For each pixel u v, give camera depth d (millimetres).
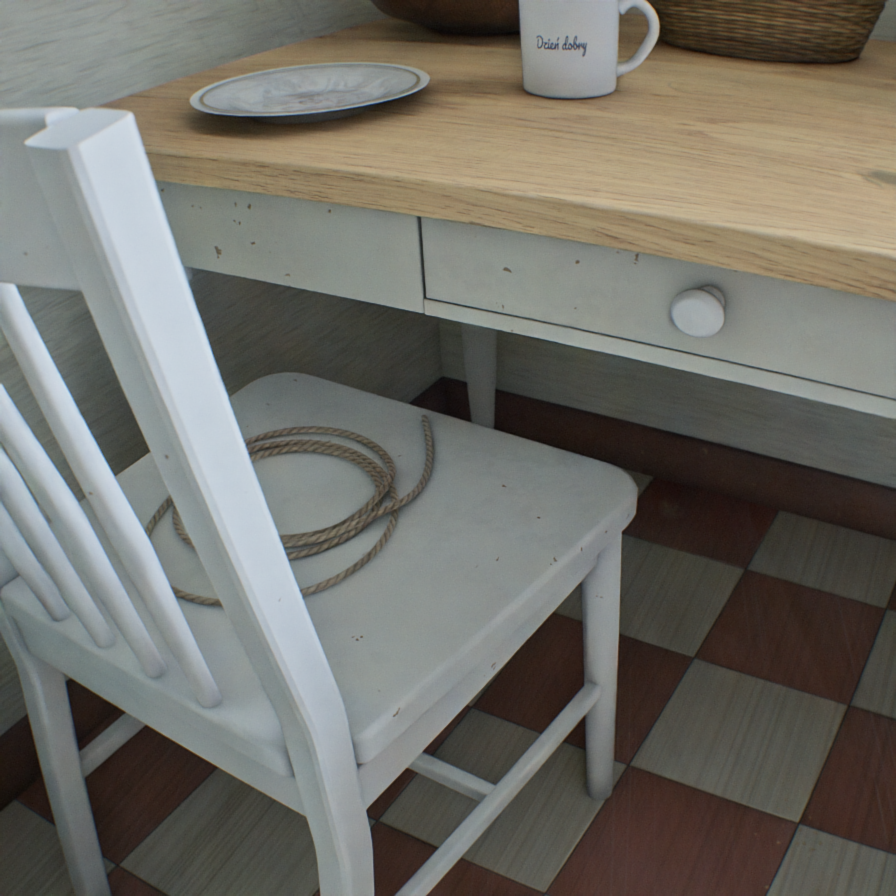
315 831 641
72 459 473
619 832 1047
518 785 876
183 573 755
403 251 747
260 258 825
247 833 1062
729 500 1550
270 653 509
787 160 658
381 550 771
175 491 438
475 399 1584
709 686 1224
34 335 427
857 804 1053
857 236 537
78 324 1028
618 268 662
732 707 1192
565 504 811
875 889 955
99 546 579
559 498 819
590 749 1037
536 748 902
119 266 349
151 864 1024
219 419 420
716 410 1498
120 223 343
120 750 1166
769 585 1378
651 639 1302
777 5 890
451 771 884
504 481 842
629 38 1052
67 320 1014
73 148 316
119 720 942
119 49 959
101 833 1059
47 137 326
